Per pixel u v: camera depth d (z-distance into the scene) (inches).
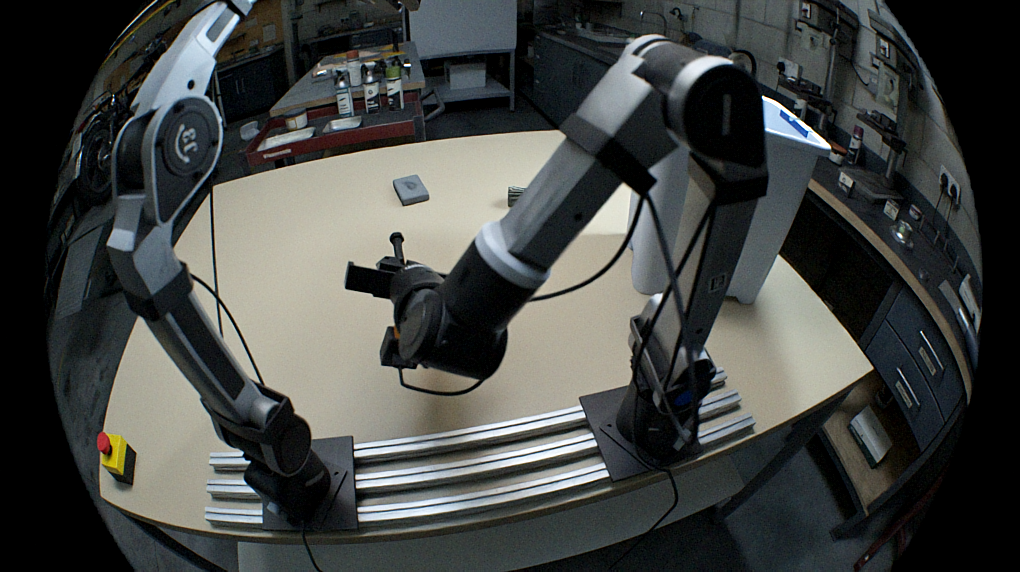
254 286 29.25
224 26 7.50
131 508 13.26
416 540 36.28
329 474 17.24
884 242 31.11
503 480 18.79
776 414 20.79
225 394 10.64
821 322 26.41
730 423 19.81
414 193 37.80
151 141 6.03
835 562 34.19
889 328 32.15
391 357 17.53
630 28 114.19
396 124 54.77
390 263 17.49
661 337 15.45
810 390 21.81
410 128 55.73
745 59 59.37
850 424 42.22
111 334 65.12
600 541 36.35
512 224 11.00
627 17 113.86
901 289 29.91
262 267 31.08
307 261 31.60
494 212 36.77
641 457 16.59
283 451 12.70
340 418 21.05
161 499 14.88
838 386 21.75
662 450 17.57
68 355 56.06
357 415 21.28
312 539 15.80
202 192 117.90
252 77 173.06
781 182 21.14
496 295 11.06
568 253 32.29
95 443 41.78
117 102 60.61
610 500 39.85
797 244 71.86
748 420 19.98
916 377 27.23
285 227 35.66
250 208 38.99
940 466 27.84
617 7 117.28
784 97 64.20
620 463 18.30
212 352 10.02
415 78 74.30
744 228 11.17
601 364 24.20
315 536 15.77
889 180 40.23
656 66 8.59
